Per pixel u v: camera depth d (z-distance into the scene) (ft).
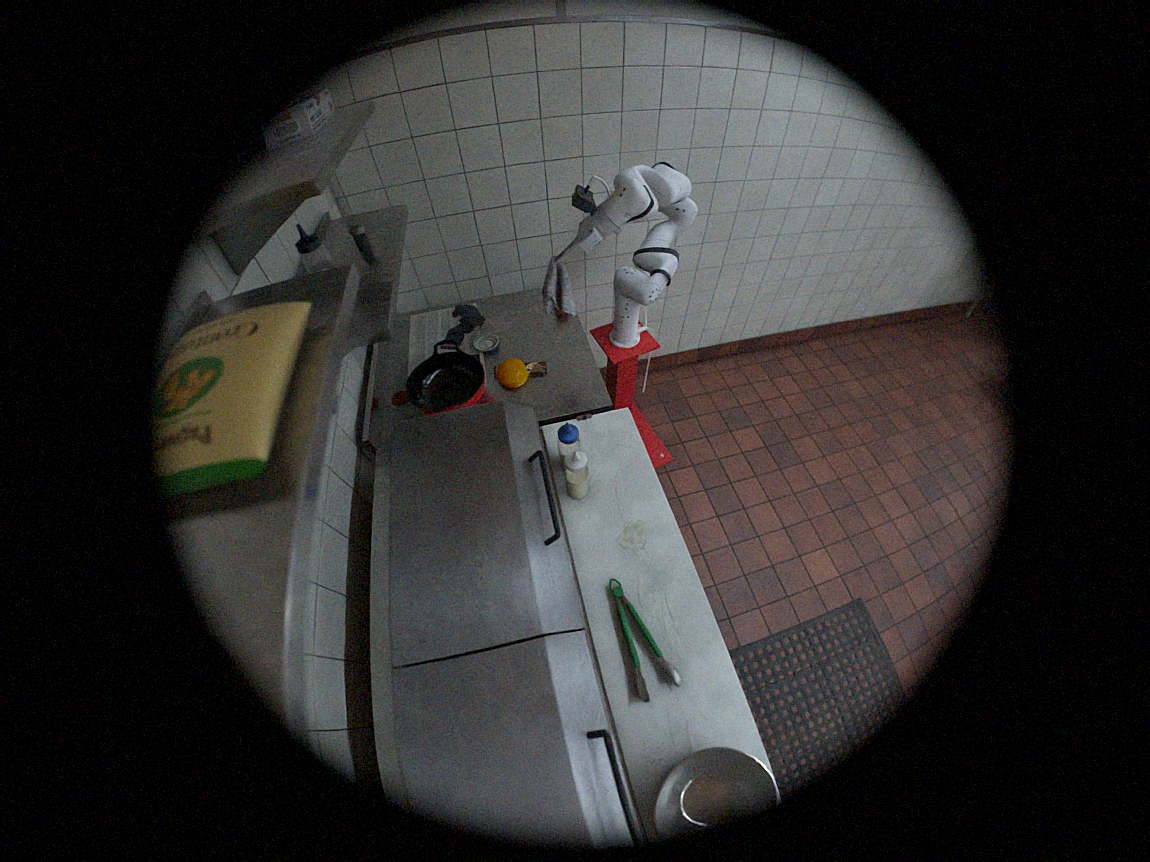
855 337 9.027
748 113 4.551
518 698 2.060
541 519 2.844
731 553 6.022
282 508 1.176
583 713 2.103
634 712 2.443
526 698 2.060
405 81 3.460
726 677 2.550
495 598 2.402
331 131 2.439
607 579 3.000
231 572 1.039
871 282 7.851
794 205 5.875
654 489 3.457
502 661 2.180
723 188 5.393
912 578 5.586
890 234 6.811
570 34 3.479
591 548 3.151
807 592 5.593
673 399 7.941
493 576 2.486
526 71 3.701
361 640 2.914
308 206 3.475
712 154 4.938
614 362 4.838
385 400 4.215
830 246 6.759
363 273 3.173
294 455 1.301
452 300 5.813
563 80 3.860
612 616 2.834
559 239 5.467
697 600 2.884
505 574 2.493
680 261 6.297
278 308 1.554
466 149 4.208
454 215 4.804
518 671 2.147
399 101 3.603
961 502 6.299
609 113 4.258
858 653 4.984
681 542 3.163
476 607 2.369
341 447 3.424
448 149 4.154
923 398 7.831
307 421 1.393
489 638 2.259
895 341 8.954
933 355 8.653
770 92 4.351
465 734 1.941
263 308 1.536
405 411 4.114
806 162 5.281
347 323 1.862
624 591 2.942
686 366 8.498
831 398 7.874
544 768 1.842
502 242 5.283
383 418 4.064
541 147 4.406
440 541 2.632
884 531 6.096
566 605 2.524
